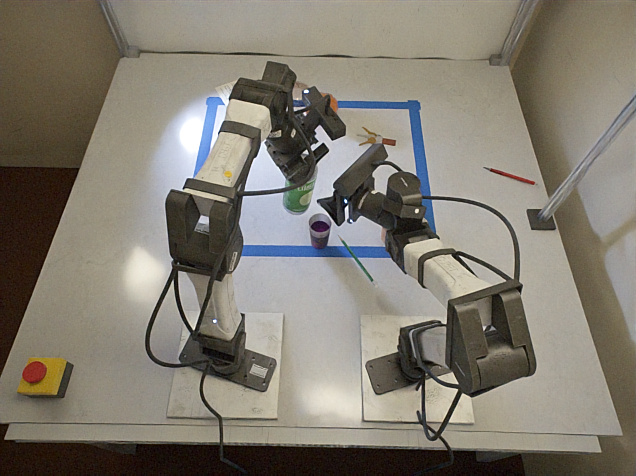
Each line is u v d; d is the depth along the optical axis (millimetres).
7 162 2170
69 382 941
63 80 1748
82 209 1166
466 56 1482
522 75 1595
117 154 1263
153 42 1468
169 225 619
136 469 1527
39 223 2030
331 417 911
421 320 1003
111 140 1290
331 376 953
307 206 1037
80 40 1597
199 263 649
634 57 1042
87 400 923
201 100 1379
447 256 701
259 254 1103
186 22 1410
